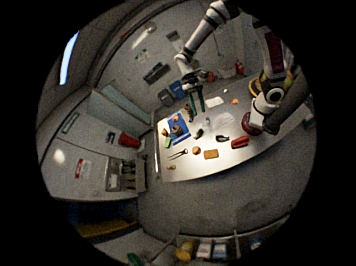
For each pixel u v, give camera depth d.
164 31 0.788
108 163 1.322
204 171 0.408
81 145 0.879
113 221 0.893
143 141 2.419
